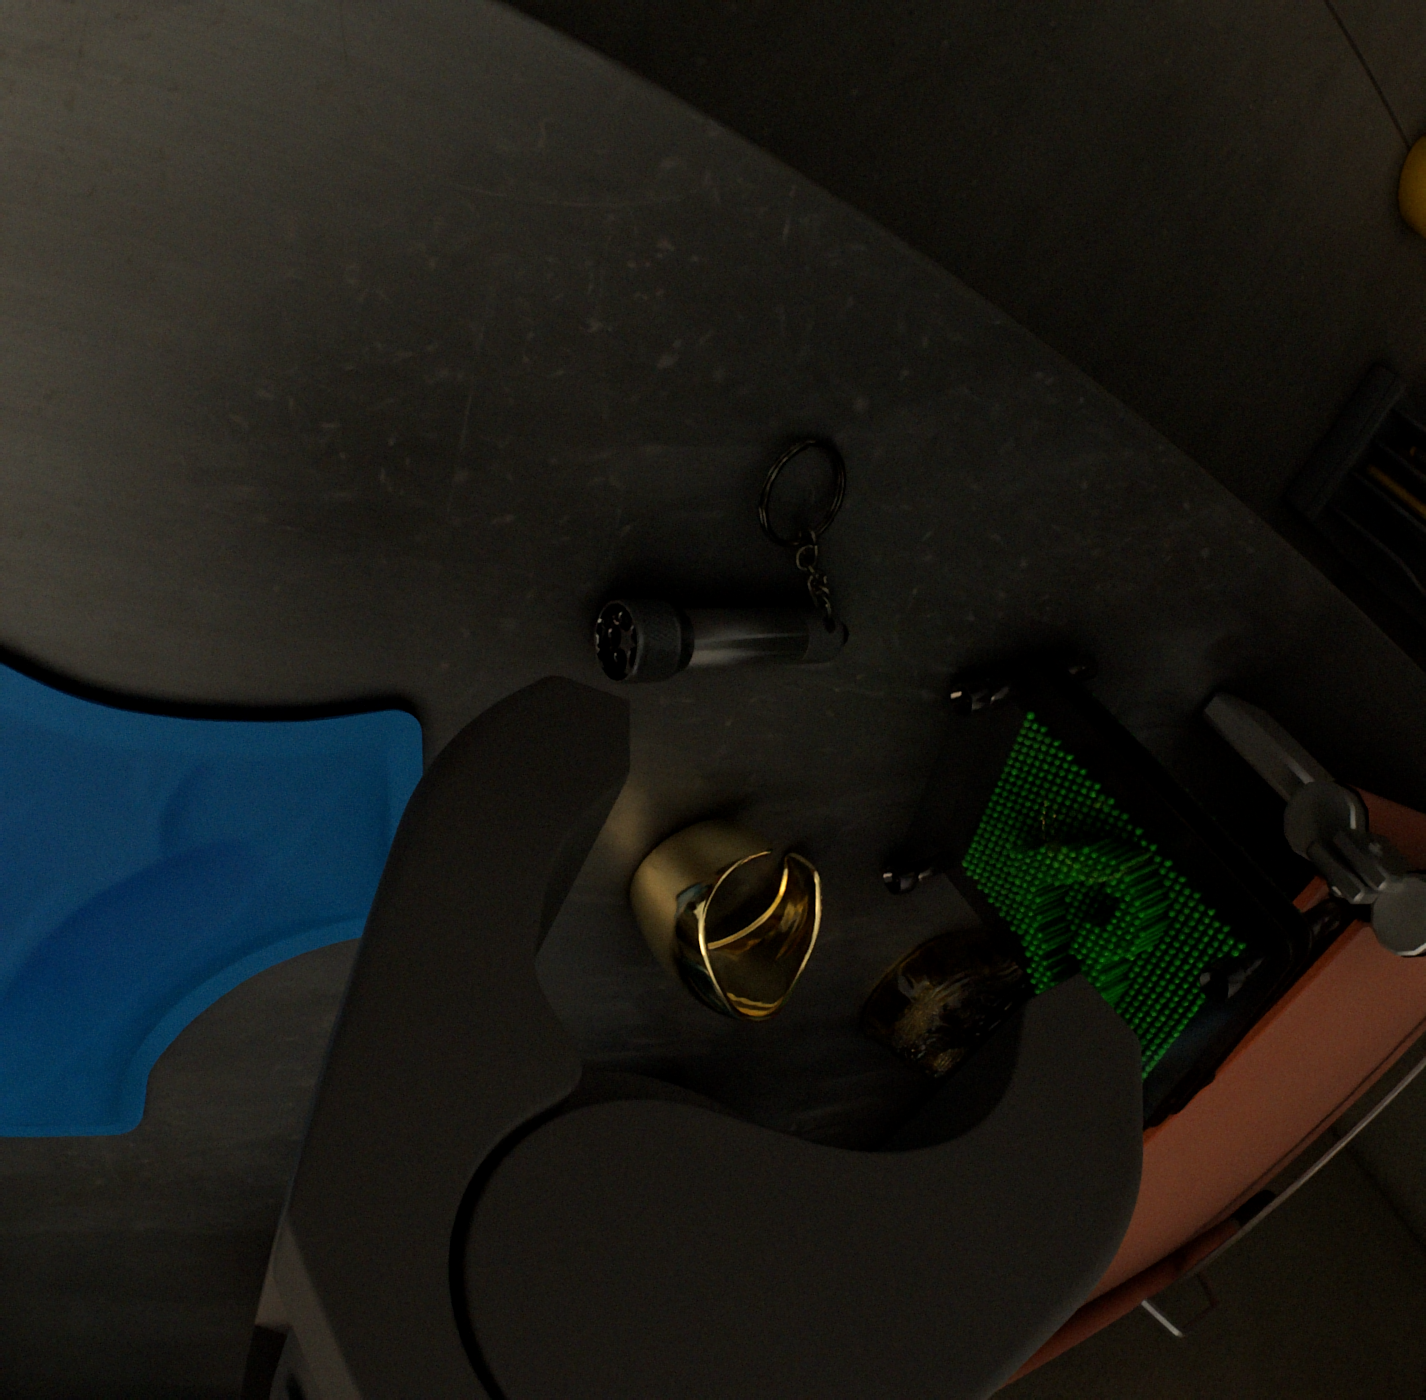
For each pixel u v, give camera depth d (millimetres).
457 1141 97
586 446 226
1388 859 365
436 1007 108
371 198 171
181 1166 318
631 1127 107
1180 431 1523
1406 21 1167
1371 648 513
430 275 186
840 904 401
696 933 311
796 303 227
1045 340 1279
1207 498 349
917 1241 109
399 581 225
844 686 319
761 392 238
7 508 171
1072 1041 153
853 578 291
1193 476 337
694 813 324
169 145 147
